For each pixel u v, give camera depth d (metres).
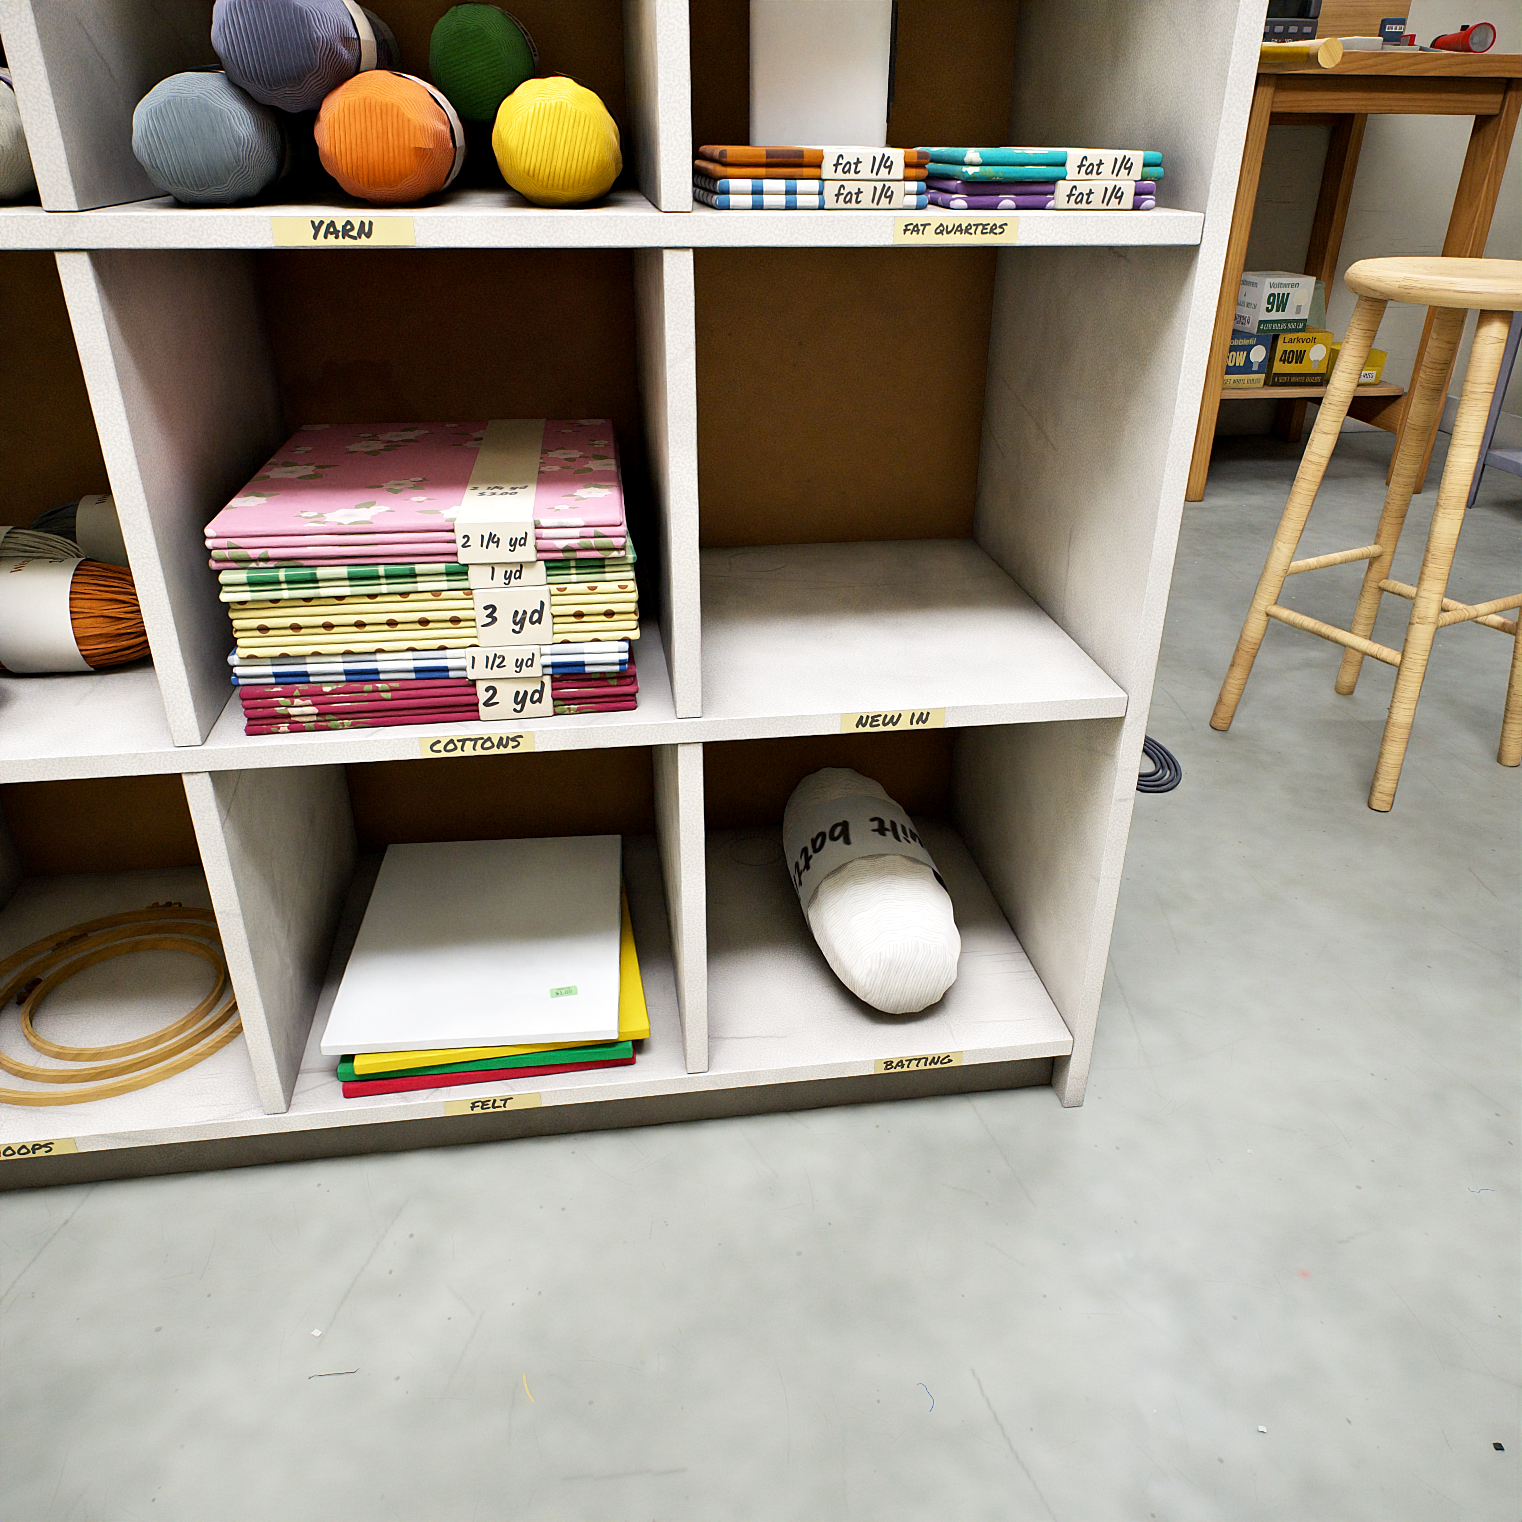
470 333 1.060
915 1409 0.813
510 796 1.273
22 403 1.033
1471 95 2.492
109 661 0.888
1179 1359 0.847
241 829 0.868
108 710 0.842
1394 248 3.251
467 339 1.062
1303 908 1.341
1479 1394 0.826
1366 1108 1.067
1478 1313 0.883
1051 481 1.002
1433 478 3.015
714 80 1.000
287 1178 0.985
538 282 1.050
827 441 1.151
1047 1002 1.070
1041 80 0.971
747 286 1.077
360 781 1.240
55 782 1.191
